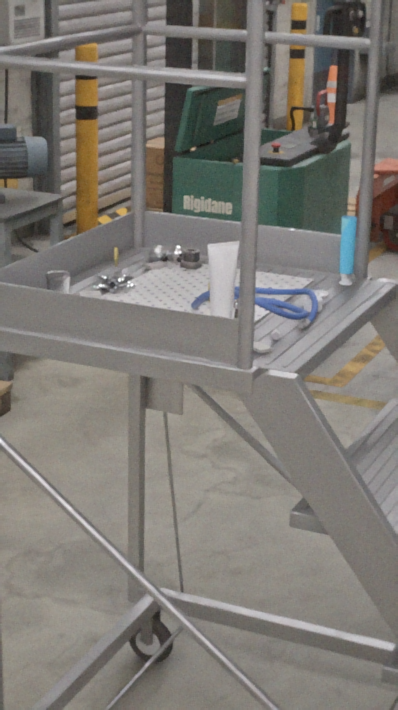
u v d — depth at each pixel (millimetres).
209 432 4568
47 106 6898
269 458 2943
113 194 7700
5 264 4841
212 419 4680
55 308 2321
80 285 2636
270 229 2792
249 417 4706
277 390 2179
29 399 4823
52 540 3790
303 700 3068
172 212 5198
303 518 2256
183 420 4666
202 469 4276
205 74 2076
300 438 2187
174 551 3743
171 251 2785
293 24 9418
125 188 7852
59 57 6872
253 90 2048
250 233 2119
